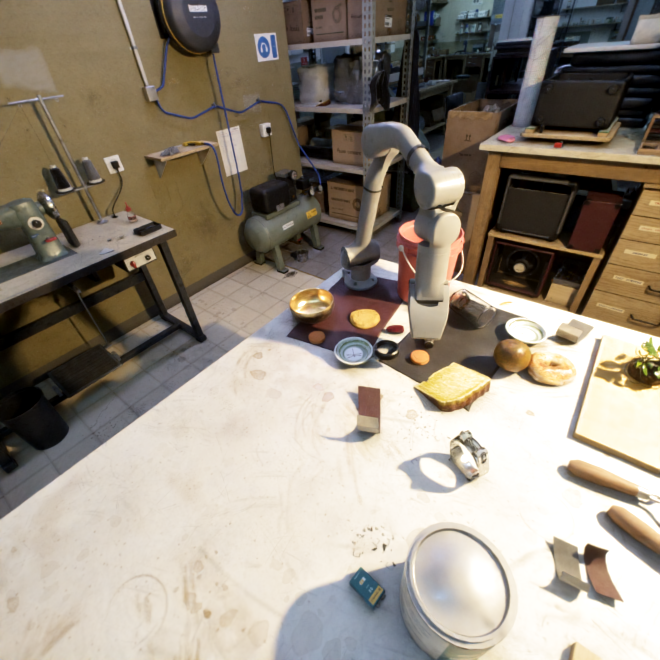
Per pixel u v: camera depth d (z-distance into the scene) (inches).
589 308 80.16
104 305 87.93
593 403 27.71
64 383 74.00
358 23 93.09
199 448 27.85
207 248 105.83
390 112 126.86
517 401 29.12
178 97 84.60
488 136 83.81
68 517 24.32
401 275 39.37
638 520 20.61
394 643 18.05
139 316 96.29
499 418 27.98
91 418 73.11
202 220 101.21
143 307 96.29
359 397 30.09
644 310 73.72
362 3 86.87
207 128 92.90
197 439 28.51
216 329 93.55
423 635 16.16
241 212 103.18
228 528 23.01
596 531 21.33
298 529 22.66
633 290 73.00
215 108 91.74
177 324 91.57
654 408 26.95
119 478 26.33
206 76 88.04
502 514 22.47
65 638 19.17
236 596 20.10
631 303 74.49
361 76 103.93
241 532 22.76
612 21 330.24
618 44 72.71
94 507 24.74
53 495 25.65
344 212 130.37
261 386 32.48
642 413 26.69
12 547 23.04
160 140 84.78
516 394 29.68
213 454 27.34
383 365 33.43
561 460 24.94
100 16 68.35
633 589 19.04
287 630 18.77
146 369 83.46
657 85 70.66
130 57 74.39
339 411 29.65
